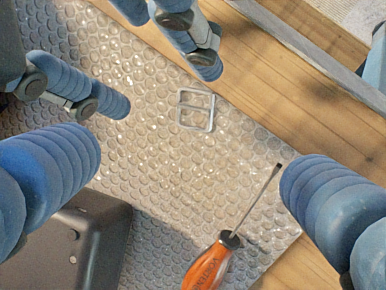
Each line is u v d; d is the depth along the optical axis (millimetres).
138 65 311
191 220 343
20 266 331
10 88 171
